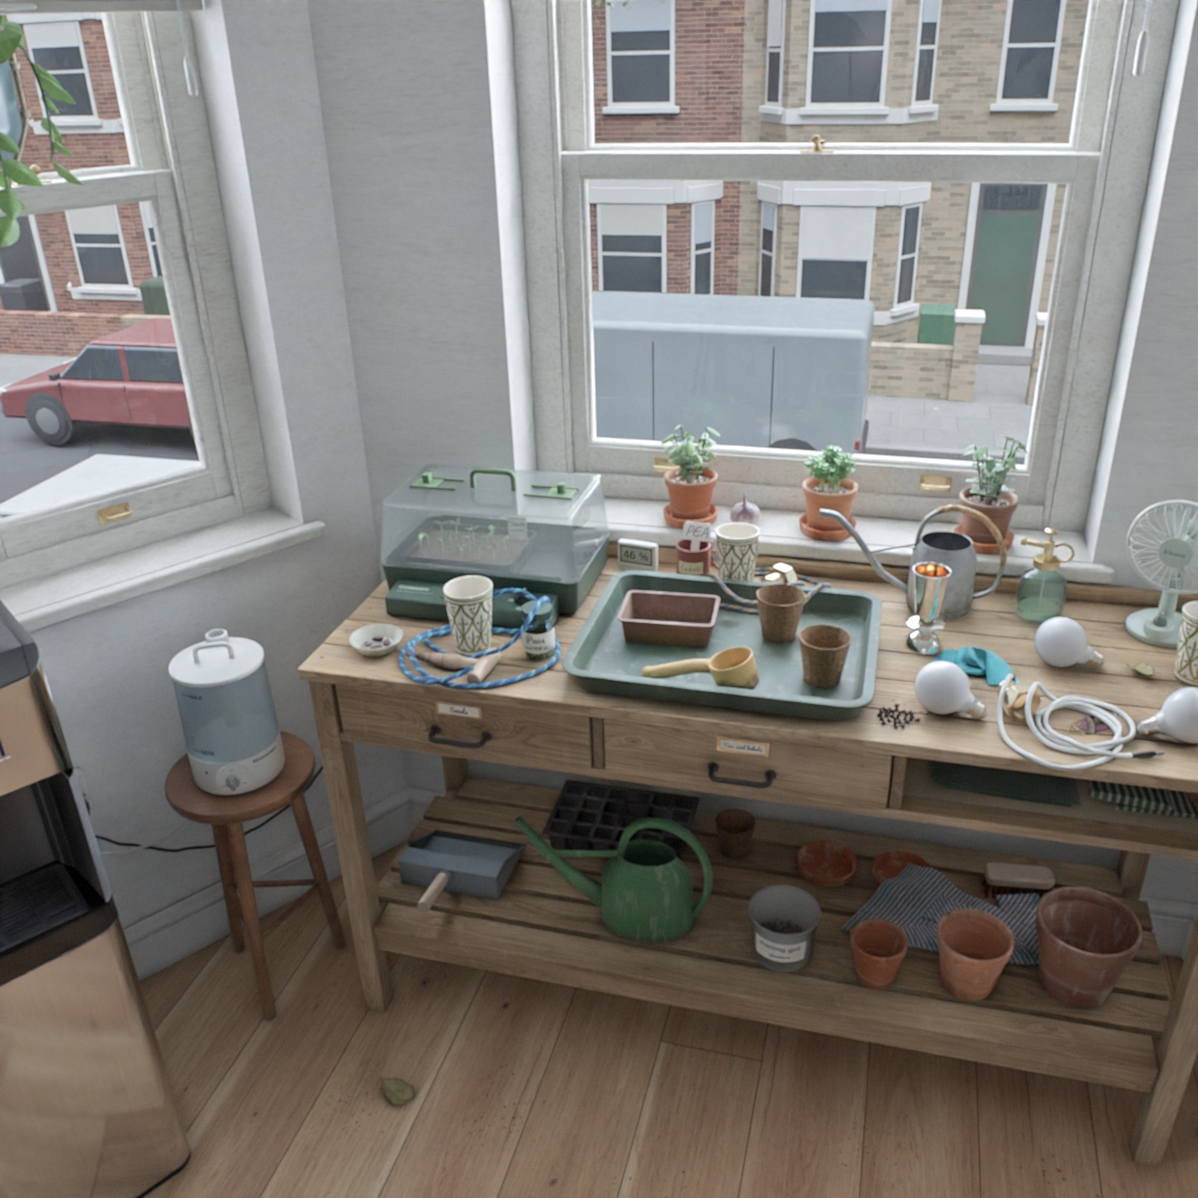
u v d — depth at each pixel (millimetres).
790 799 1719
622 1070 2077
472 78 1887
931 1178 1860
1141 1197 1816
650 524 2185
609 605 1939
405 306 2109
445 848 2311
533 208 2090
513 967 2070
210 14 1847
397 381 2185
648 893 2004
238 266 2077
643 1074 2068
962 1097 2002
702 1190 1854
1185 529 1755
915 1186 1848
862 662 1771
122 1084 1756
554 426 2281
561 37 1992
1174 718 1551
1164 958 2286
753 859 2259
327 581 2319
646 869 2002
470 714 1798
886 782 1650
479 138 1930
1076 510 2076
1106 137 1789
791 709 1654
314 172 2011
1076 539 2070
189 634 2144
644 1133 1955
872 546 2065
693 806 2340
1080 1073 1827
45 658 1967
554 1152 1926
